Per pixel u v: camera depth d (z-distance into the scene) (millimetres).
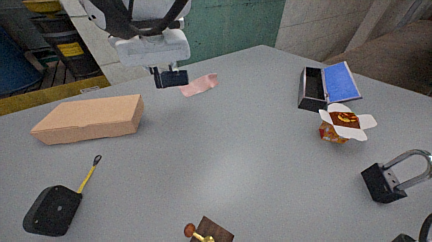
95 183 416
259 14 1300
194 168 447
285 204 372
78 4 724
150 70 463
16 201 383
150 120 606
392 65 2667
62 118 514
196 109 656
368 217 350
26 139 537
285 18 1589
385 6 3032
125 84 826
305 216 353
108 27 211
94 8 191
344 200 378
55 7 1457
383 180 358
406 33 4288
